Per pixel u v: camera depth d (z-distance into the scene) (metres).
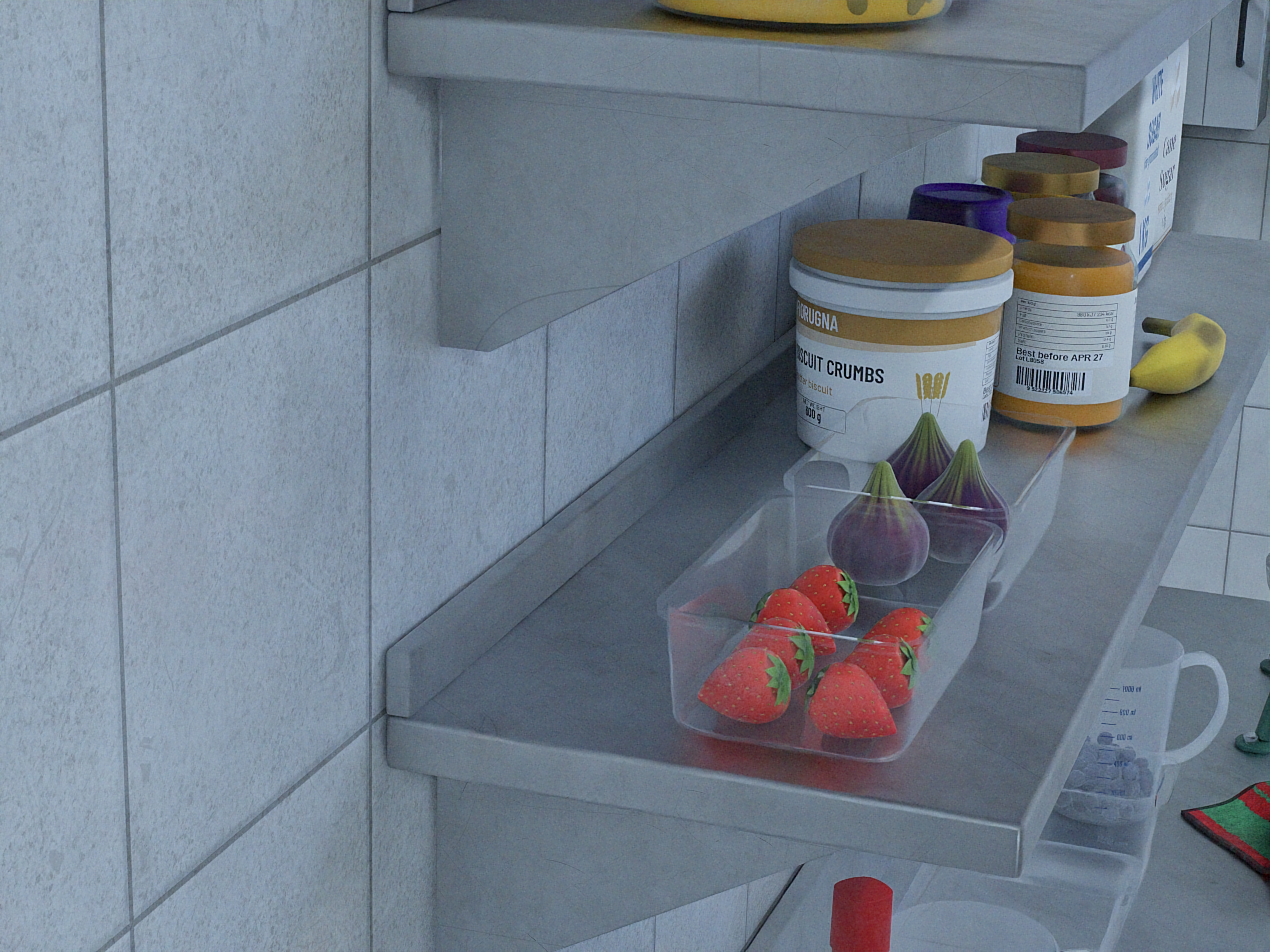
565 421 1.268
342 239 0.998
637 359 1.363
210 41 0.877
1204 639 2.617
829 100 0.953
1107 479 1.450
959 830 1.018
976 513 1.278
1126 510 1.397
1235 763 2.316
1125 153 1.766
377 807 1.104
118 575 0.865
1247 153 3.746
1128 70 1.011
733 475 1.437
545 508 1.257
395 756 1.098
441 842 1.169
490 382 1.166
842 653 1.180
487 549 1.190
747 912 1.741
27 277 0.787
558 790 1.075
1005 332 1.542
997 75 0.929
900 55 0.939
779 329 1.626
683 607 1.232
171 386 0.883
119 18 0.818
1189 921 2.015
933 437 1.336
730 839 1.118
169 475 0.890
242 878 0.986
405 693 1.087
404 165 1.045
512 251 1.075
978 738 1.089
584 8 1.030
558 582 1.247
